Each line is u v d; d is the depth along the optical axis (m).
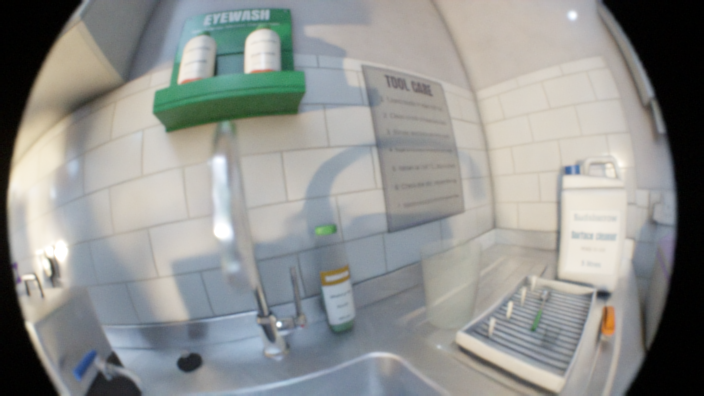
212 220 0.361
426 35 0.588
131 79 0.253
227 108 0.316
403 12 0.548
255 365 0.296
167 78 0.294
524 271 0.444
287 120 0.411
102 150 0.238
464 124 0.634
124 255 0.277
